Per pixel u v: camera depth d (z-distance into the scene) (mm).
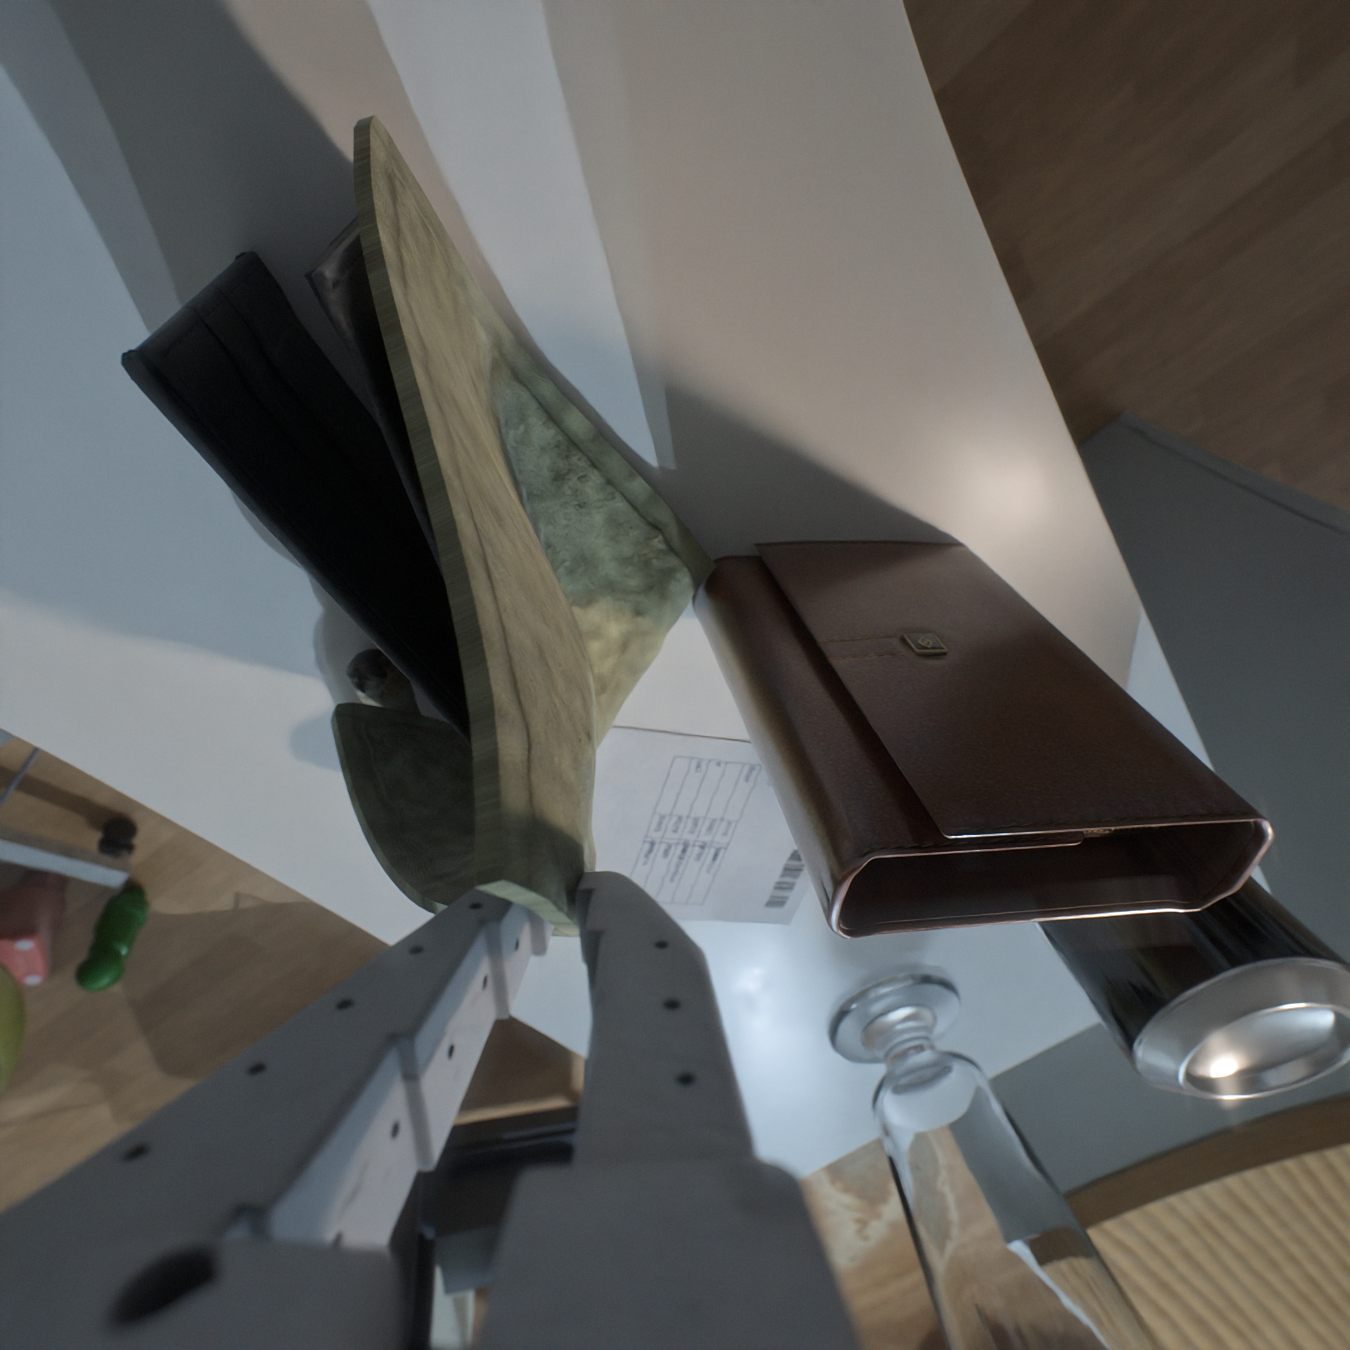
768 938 384
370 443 212
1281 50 973
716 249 219
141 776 276
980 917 185
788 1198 51
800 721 201
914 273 231
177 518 233
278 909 1400
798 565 256
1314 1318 764
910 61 205
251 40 183
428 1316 1552
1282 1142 629
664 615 264
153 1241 52
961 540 282
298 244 202
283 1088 77
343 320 133
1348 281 1127
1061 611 307
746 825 340
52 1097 1544
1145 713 207
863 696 201
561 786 117
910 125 212
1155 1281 717
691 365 234
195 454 224
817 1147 500
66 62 182
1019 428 263
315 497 168
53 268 198
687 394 238
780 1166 54
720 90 200
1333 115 1018
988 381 253
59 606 241
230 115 188
